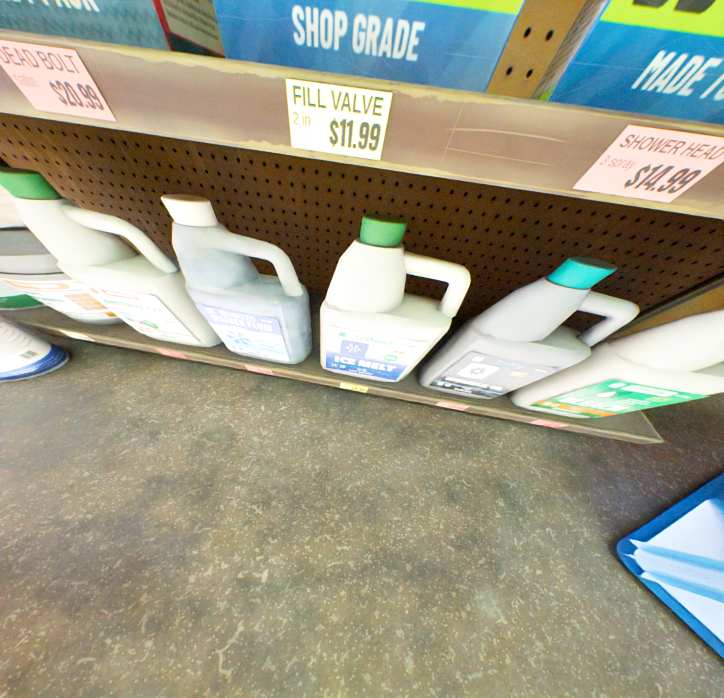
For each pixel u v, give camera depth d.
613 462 0.459
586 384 0.314
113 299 0.338
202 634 0.249
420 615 0.277
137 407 0.436
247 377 0.519
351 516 0.344
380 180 0.369
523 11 0.223
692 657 0.275
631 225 0.362
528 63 0.248
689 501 0.403
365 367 0.387
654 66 0.098
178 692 0.222
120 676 0.225
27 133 0.402
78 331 0.440
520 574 0.315
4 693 0.212
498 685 0.245
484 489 0.394
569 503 0.392
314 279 0.589
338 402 0.495
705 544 0.309
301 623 0.262
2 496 0.317
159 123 0.132
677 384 0.271
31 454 0.359
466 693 0.239
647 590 0.317
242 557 0.298
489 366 0.317
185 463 0.373
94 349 0.531
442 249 0.455
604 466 0.450
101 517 0.312
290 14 0.102
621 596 0.310
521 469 0.427
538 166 0.120
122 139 0.384
